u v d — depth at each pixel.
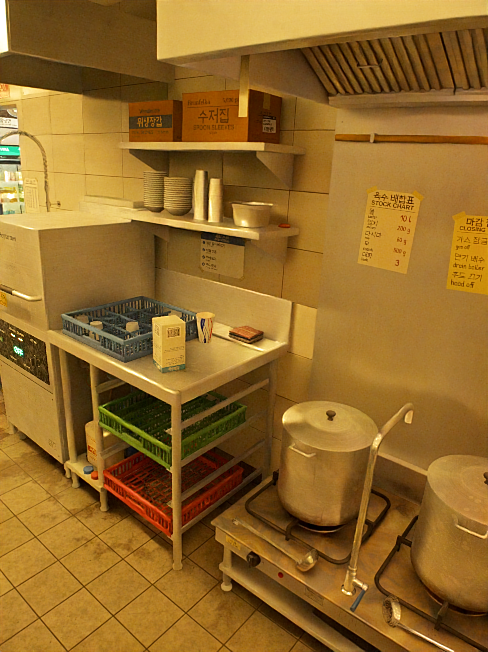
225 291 2.387
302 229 2.032
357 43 1.348
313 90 1.600
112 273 2.424
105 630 1.715
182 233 2.518
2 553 2.028
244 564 1.900
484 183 1.523
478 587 1.332
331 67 1.508
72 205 3.147
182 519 2.017
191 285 2.540
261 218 1.960
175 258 2.600
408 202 1.697
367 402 2.007
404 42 1.289
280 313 2.192
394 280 1.804
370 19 0.765
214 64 1.219
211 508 2.148
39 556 2.029
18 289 2.307
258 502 1.901
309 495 1.667
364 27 0.775
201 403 2.372
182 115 2.046
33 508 2.313
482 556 1.298
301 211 2.014
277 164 1.890
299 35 0.853
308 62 1.538
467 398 1.724
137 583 1.929
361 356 1.975
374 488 2.017
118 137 2.680
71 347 2.074
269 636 1.730
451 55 1.274
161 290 2.715
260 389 2.412
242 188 2.190
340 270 1.946
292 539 1.686
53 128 3.091
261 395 2.417
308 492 1.666
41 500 2.373
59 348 2.217
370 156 1.751
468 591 1.348
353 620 1.465
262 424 2.461
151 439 1.895
